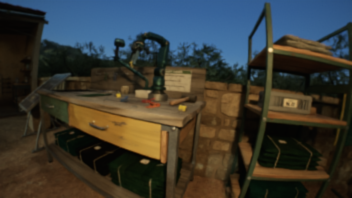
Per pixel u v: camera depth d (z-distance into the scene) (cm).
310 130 90.6
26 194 49.8
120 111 49.7
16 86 195.3
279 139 75.8
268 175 57.0
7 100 228.6
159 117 44.5
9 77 228.5
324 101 82.1
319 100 83.9
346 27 37.8
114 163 74.7
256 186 66.5
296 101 58.3
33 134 135.5
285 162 58.6
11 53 221.3
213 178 122.7
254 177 59.6
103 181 74.5
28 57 217.2
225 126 115.9
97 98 70.6
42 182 68.0
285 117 53.1
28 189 54.5
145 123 48.7
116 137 54.3
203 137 122.8
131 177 69.0
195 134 113.2
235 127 111.5
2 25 152.8
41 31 223.9
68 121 68.2
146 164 79.9
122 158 82.3
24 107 101.3
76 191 75.2
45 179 72.6
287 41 52.9
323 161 84.4
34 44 219.4
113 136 54.8
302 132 91.9
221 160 119.1
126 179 70.9
